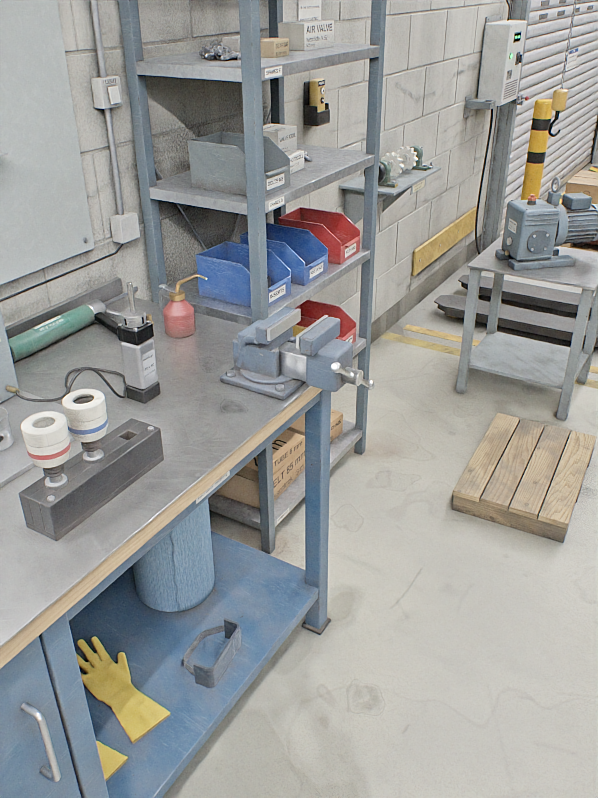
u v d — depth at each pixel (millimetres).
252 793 1757
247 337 1594
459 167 4337
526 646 2131
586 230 3035
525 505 2532
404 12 3222
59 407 1540
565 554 2464
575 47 5801
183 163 2226
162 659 1886
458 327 4036
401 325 4065
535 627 2192
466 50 3960
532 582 2353
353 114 3062
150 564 1944
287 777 1791
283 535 2560
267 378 1616
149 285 2235
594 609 2251
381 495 2750
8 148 1668
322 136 2891
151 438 1339
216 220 2440
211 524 2615
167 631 1966
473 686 2014
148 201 2067
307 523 1997
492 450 2824
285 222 2456
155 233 2117
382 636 2168
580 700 1972
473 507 2621
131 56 1882
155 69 1863
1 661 1025
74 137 1820
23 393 1593
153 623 1990
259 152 1826
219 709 1756
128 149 2017
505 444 2859
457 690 2003
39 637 1138
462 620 2218
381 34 2213
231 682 1823
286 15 2483
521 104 4688
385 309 3912
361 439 2944
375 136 2356
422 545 2509
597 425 3157
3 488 1319
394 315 4047
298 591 2088
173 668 1861
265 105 2511
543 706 1957
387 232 3675
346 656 2106
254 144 1806
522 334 3951
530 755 1835
